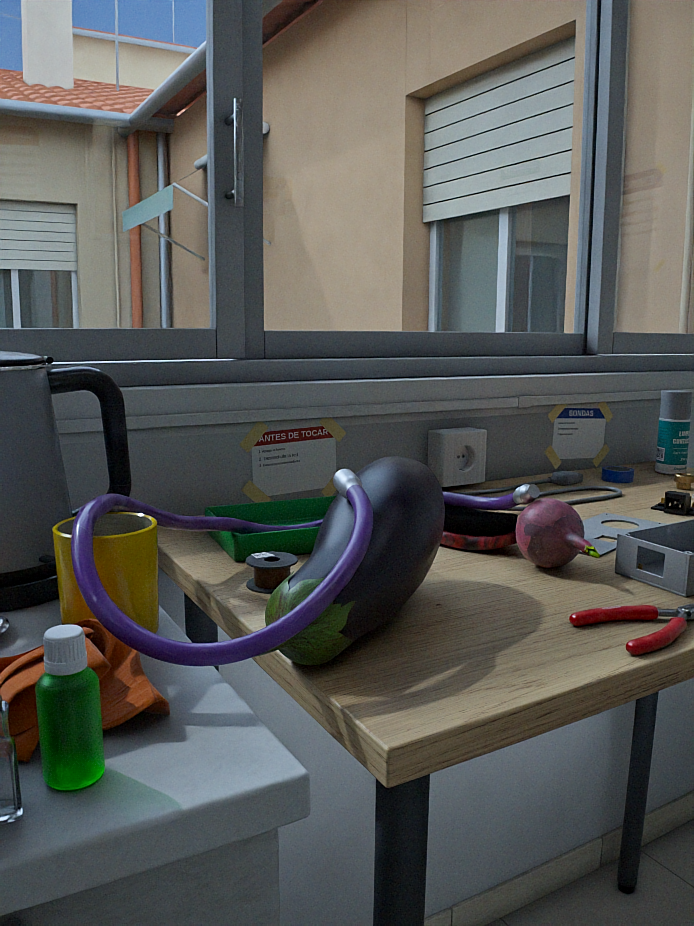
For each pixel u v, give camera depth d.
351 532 0.598
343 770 1.184
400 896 0.540
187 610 0.918
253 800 0.401
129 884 0.417
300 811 0.417
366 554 0.579
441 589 0.718
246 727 0.465
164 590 0.990
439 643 0.594
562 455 1.316
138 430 0.940
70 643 0.387
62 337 0.925
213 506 0.918
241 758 0.431
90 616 0.561
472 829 1.354
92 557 0.520
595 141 1.358
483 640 0.600
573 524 0.758
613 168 1.345
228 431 1.001
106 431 0.748
